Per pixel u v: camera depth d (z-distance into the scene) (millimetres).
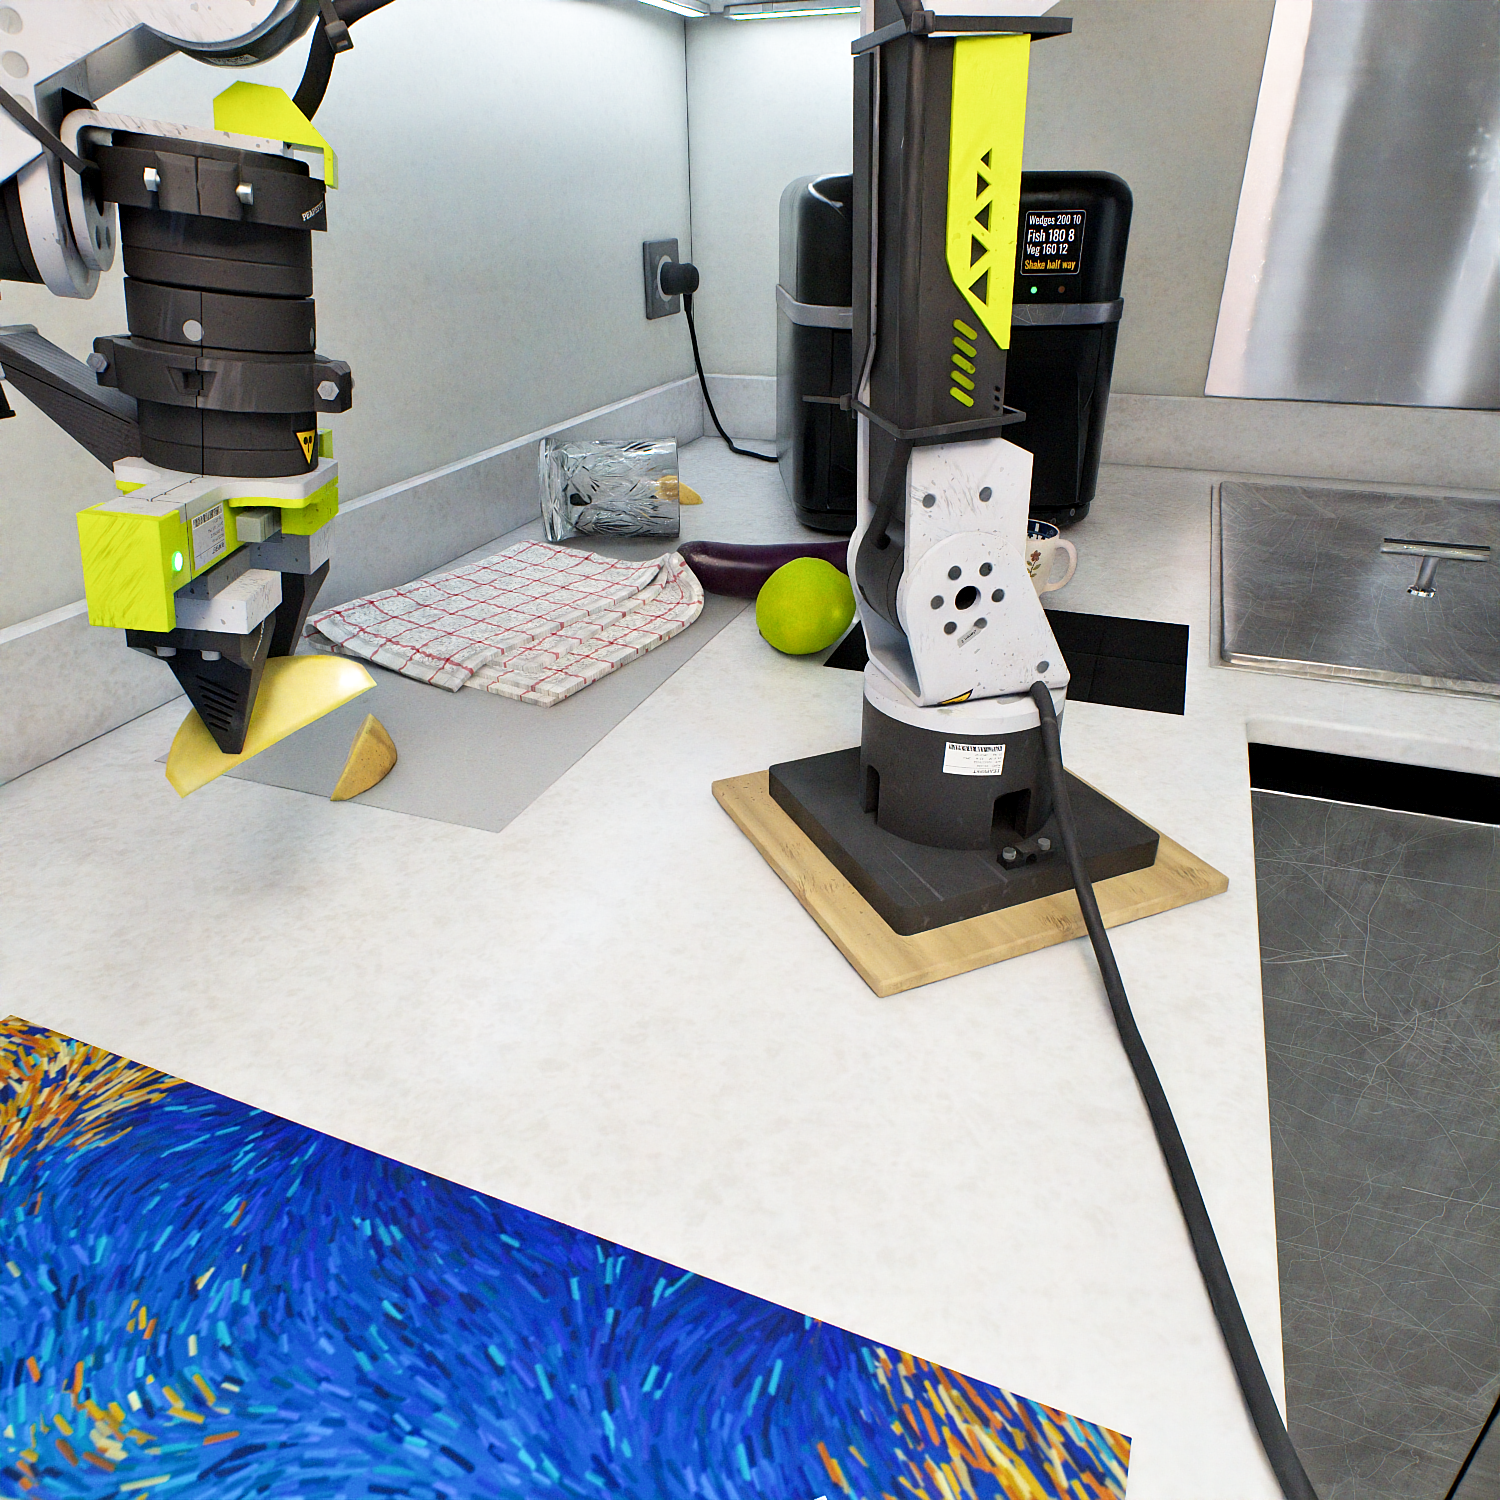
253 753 408
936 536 441
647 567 877
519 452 1049
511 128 980
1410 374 1149
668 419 1346
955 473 430
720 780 593
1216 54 1091
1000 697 487
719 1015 439
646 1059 417
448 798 596
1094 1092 400
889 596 460
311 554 415
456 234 932
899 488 428
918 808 498
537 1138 383
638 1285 330
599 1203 358
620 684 730
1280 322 1170
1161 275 1194
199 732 404
